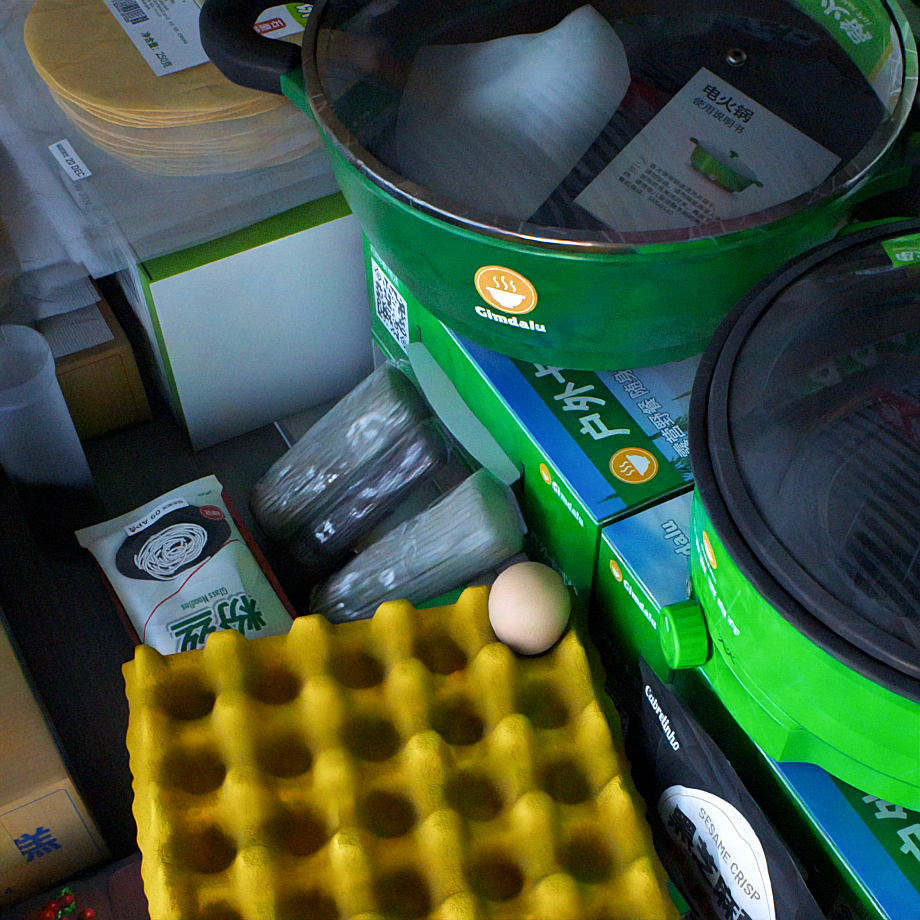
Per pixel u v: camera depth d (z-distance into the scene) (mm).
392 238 660
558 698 703
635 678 721
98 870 754
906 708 502
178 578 773
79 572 862
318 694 669
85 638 835
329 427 815
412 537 758
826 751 586
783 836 632
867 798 598
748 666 568
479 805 679
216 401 887
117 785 782
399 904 651
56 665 825
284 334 871
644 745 680
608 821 650
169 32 841
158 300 803
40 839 704
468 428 768
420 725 680
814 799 598
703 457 545
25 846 702
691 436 551
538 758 670
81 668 824
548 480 718
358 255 850
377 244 687
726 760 612
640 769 698
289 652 705
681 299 638
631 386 729
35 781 673
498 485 757
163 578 775
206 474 904
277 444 917
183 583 770
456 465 901
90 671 823
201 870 656
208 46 691
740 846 613
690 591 623
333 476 815
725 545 523
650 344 676
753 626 545
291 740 690
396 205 627
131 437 922
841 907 607
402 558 761
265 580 786
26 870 720
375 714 691
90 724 803
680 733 637
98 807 774
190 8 854
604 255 605
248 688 697
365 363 926
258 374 887
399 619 699
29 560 867
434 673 696
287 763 692
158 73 819
